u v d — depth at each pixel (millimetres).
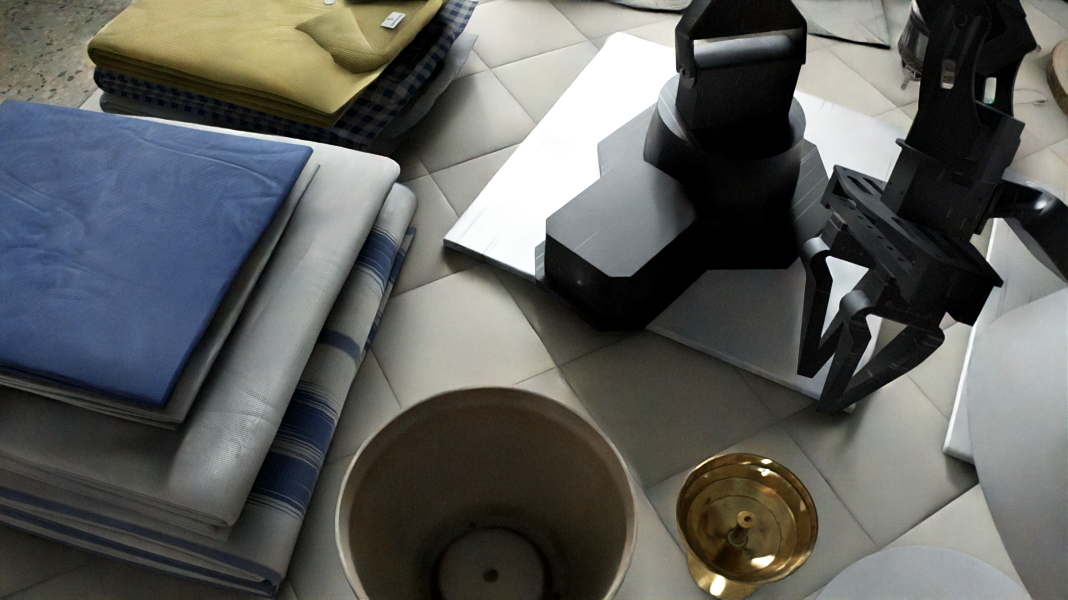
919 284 384
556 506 550
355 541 484
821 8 980
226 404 497
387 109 751
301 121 713
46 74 1842
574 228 658
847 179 478
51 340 480
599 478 515
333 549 559
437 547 558
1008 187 437
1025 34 395
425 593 538
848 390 458
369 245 640
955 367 661
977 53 384
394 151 806
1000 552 560
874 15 975
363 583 472
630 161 708
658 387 646
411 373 649
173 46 736
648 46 906
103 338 482
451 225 746
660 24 951
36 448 473
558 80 879
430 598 536
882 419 630
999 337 315
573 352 664
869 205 434
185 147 589
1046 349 284
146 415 478
